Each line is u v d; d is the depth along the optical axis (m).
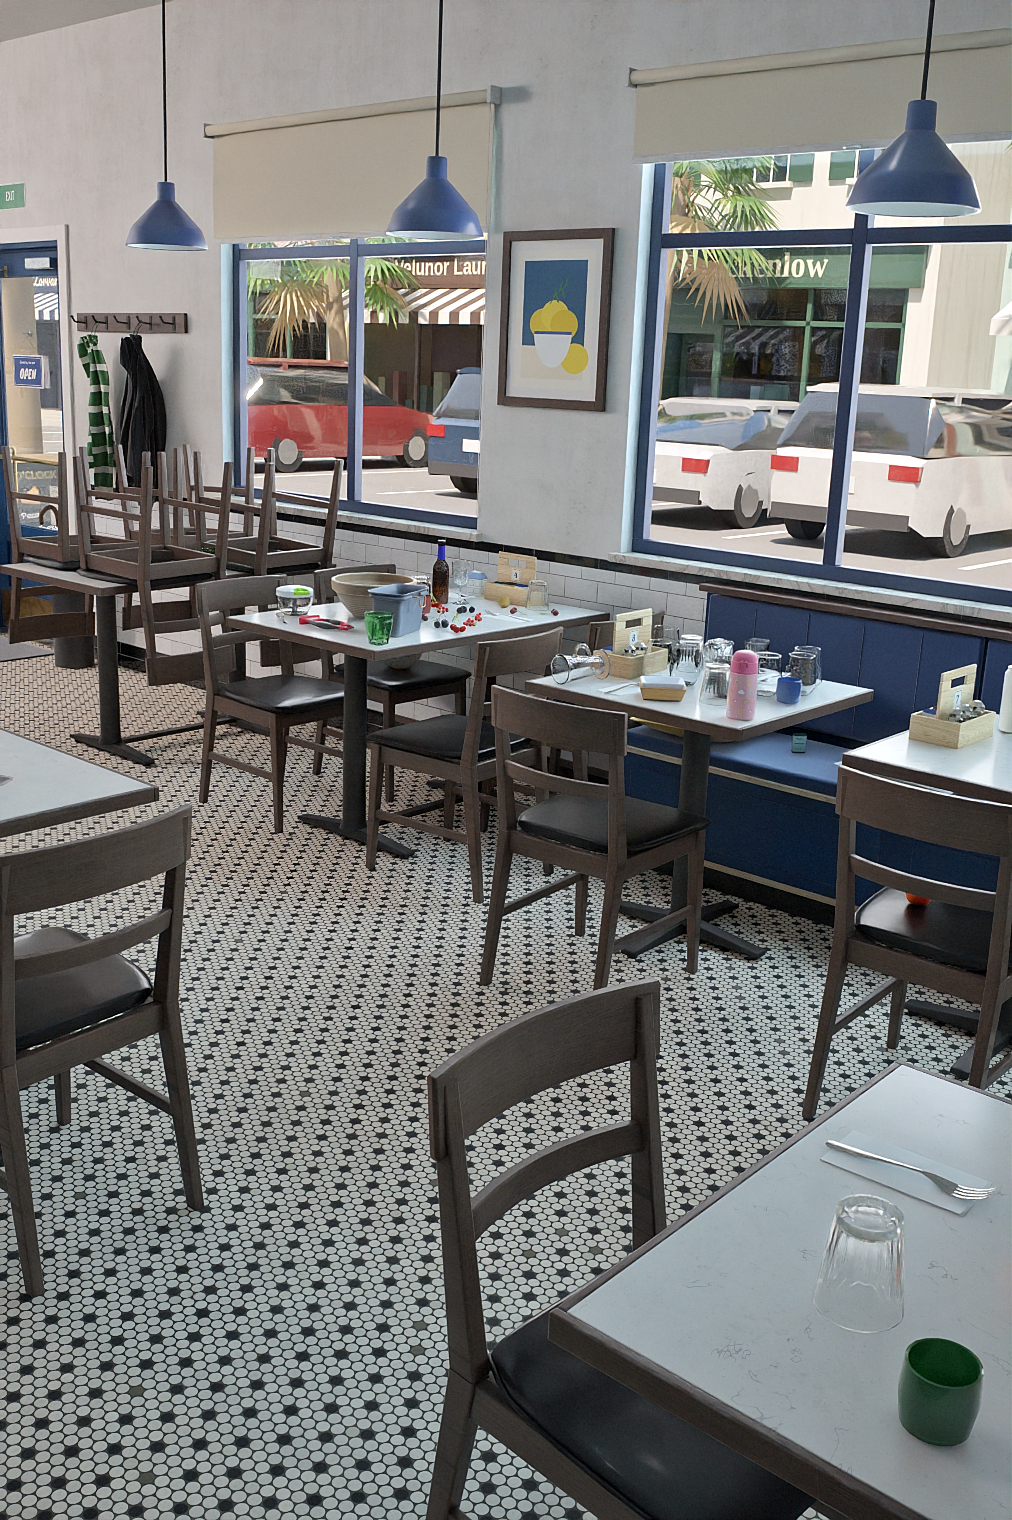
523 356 5.153
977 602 4.248
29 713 6.270
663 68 4.511
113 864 2.343
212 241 6.170
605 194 4.808
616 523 5.026
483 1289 2.483
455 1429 1.685
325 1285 2.475
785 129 4.307
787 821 4.178
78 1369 2.236
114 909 4.109
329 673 5.363
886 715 4.391
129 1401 2.172
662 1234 1.408
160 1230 2.609
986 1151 1.583
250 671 6.571
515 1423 1.607
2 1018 2.291
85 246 6.851
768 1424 1.152
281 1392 2.209
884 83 4.075
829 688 3.944
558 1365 1.640
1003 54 3.838
